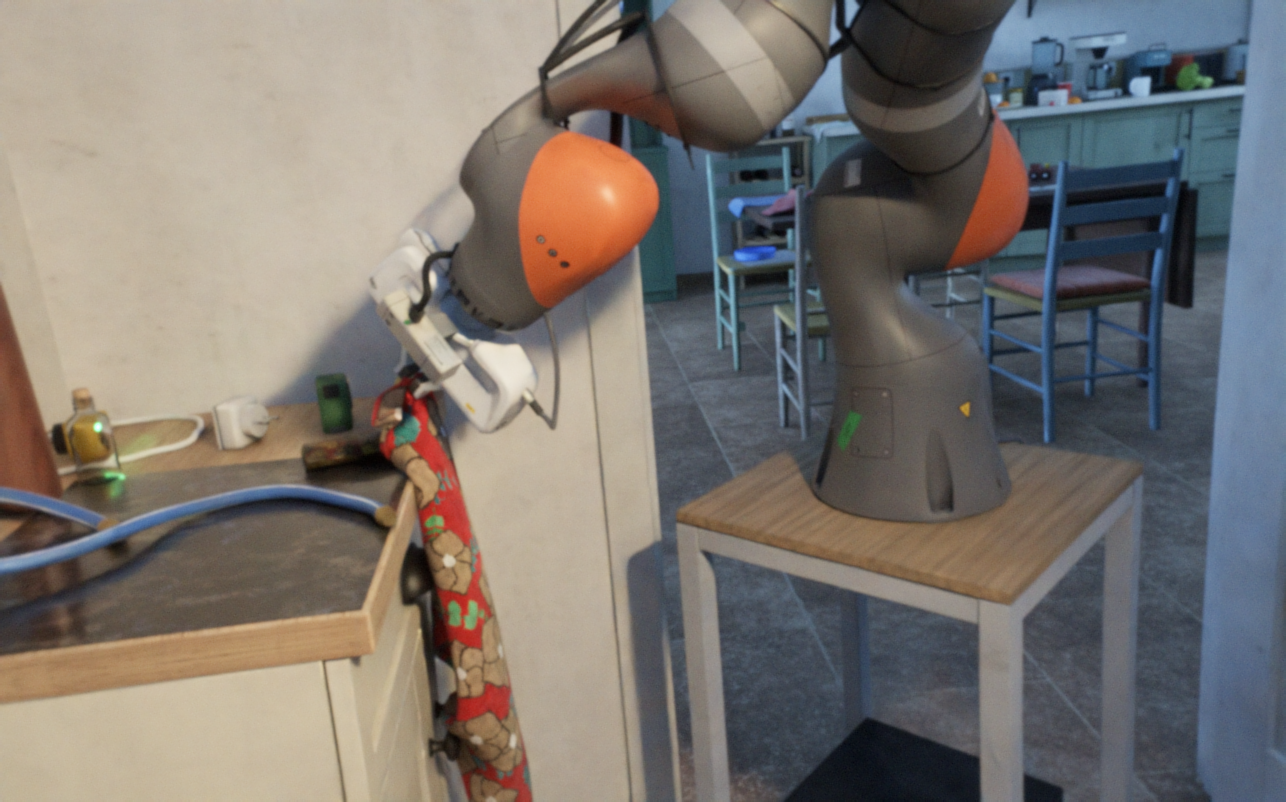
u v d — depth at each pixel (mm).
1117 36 6120
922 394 1253
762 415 4028
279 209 1413
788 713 2154
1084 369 4295
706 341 5235
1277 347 1491
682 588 1381
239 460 1209
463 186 946
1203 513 2931
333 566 910
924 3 897
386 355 1477
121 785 843
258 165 1396
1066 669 2245
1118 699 1473
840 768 1577
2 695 814
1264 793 1640
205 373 1461
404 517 1024
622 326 1485
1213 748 1833
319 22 1358
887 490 1271
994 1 890
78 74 1351
